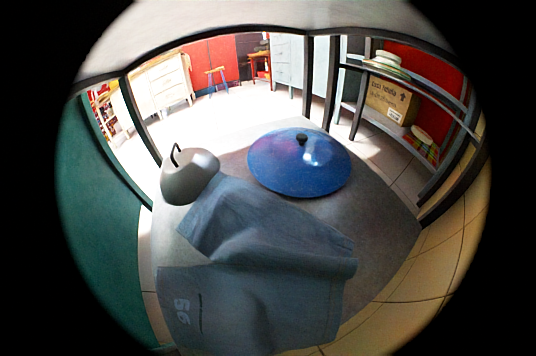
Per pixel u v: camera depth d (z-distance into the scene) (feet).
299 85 3.442
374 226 0.744
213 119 3.422
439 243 0.297
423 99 1.410
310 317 0.398
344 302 0.433
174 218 0.863
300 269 0.496
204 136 2.767
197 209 0.919
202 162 1.071
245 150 1.408
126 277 0.336
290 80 3.676
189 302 0.424
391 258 0.543
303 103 1.832
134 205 0.863
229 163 1.280
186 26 0.431
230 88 6.763
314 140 1.289
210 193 1.014
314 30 0.921
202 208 0.916
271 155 1.170
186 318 0.317
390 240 0.637
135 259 0.556
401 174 1.701
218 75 5.880
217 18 0.482
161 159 1.379
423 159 1.145
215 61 5.224
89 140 0.308
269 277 0.592
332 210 0.885
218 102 4.696
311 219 0.843
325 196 0.972
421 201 1.142
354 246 0.678
